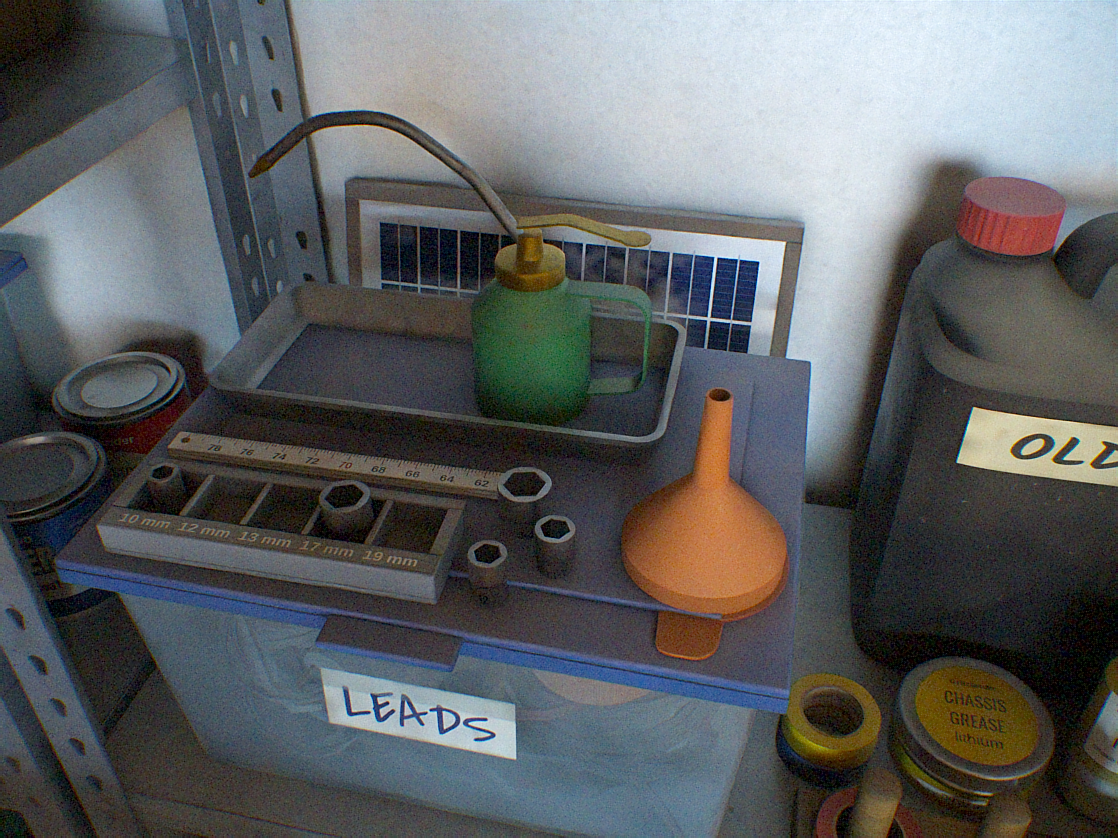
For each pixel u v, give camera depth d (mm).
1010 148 672
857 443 838
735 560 490
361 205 788
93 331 959
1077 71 635
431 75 733
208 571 522
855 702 652
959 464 598
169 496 535
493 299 583
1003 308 571
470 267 789
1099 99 642
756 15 658
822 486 873
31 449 788
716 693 471
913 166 693
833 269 751
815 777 638
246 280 817
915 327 623
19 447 789
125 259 898
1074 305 579
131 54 705
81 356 982
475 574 489
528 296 574
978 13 628
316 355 676
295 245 821
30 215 893
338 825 623
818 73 671
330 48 738
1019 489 598
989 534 623
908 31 644
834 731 676
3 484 754
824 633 744
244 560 513
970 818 622
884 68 660
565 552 502
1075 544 612
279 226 814
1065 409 558
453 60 722
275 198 799
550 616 497
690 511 492
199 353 945
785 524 549
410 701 552
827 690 661
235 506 556
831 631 745
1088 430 560
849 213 723
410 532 539
